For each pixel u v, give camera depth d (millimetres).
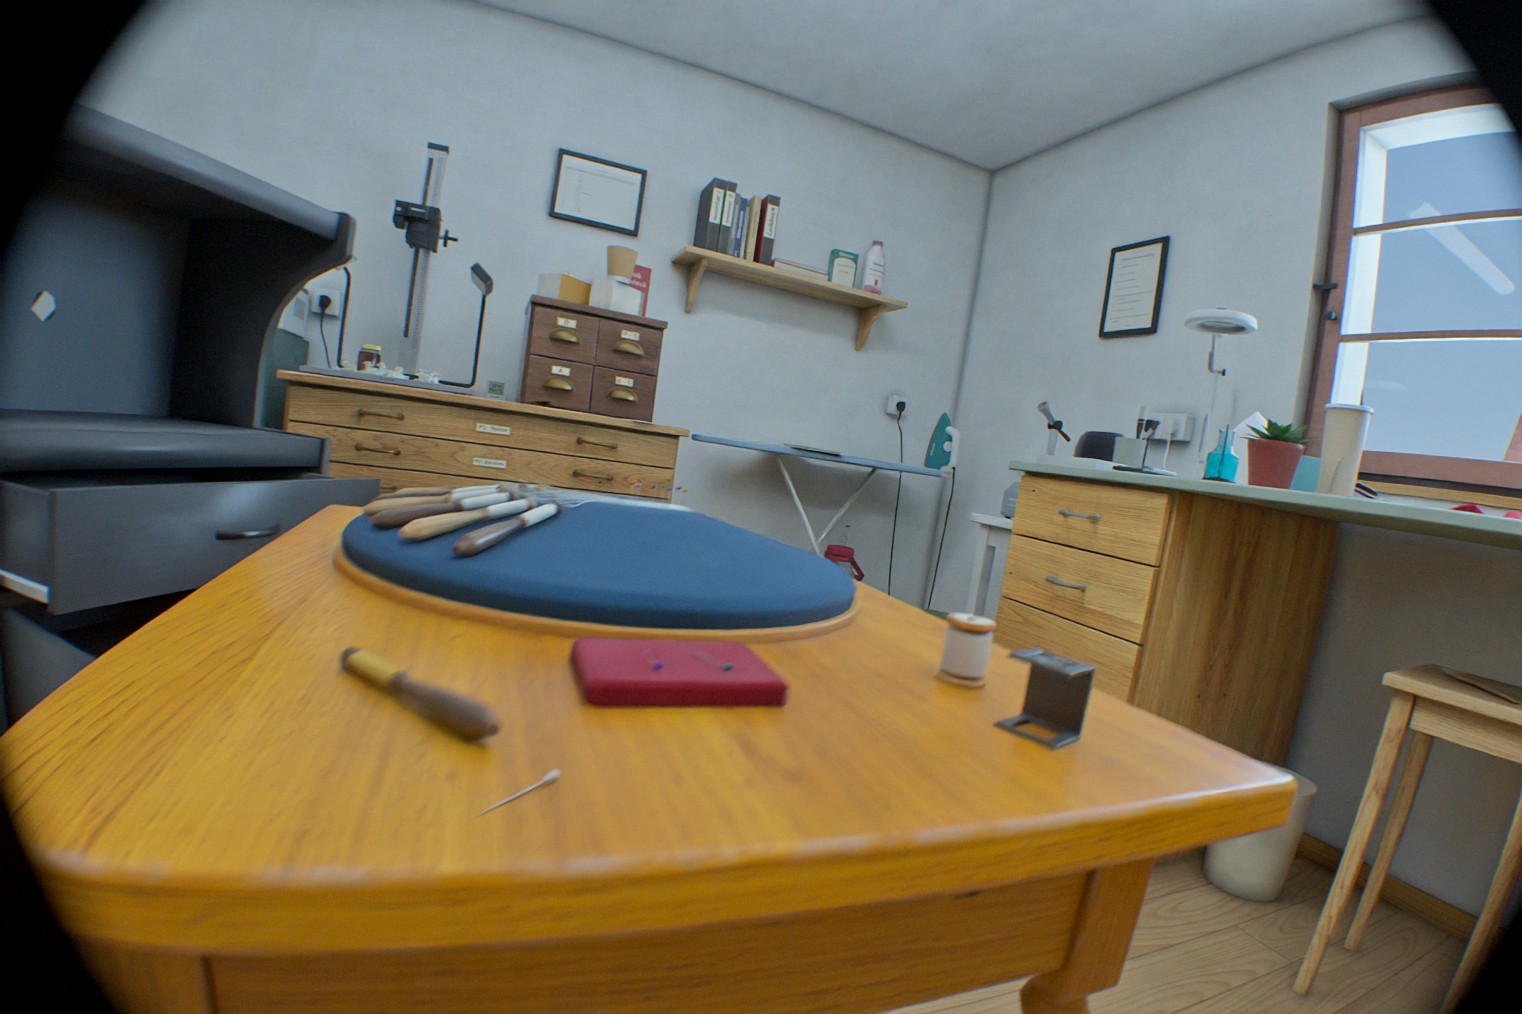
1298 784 1565
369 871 178
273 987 224
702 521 603
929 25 2179
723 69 2659
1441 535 1371
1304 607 1711
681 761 276
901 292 3148
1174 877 1566
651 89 2614
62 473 921
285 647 322
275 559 481
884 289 3114
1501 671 1358
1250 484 1337
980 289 3257
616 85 2563
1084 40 2101
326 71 2186
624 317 2295
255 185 981
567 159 2529
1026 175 3020
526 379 2216
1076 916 379
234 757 217
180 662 280
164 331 1205
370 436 1829
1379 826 1561
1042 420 2818
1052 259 2839
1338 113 1828
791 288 2888
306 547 534
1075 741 362
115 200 1040
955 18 2117
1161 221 2352
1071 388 2690
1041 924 367
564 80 2491
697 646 394
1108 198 2580
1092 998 1130
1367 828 1111
